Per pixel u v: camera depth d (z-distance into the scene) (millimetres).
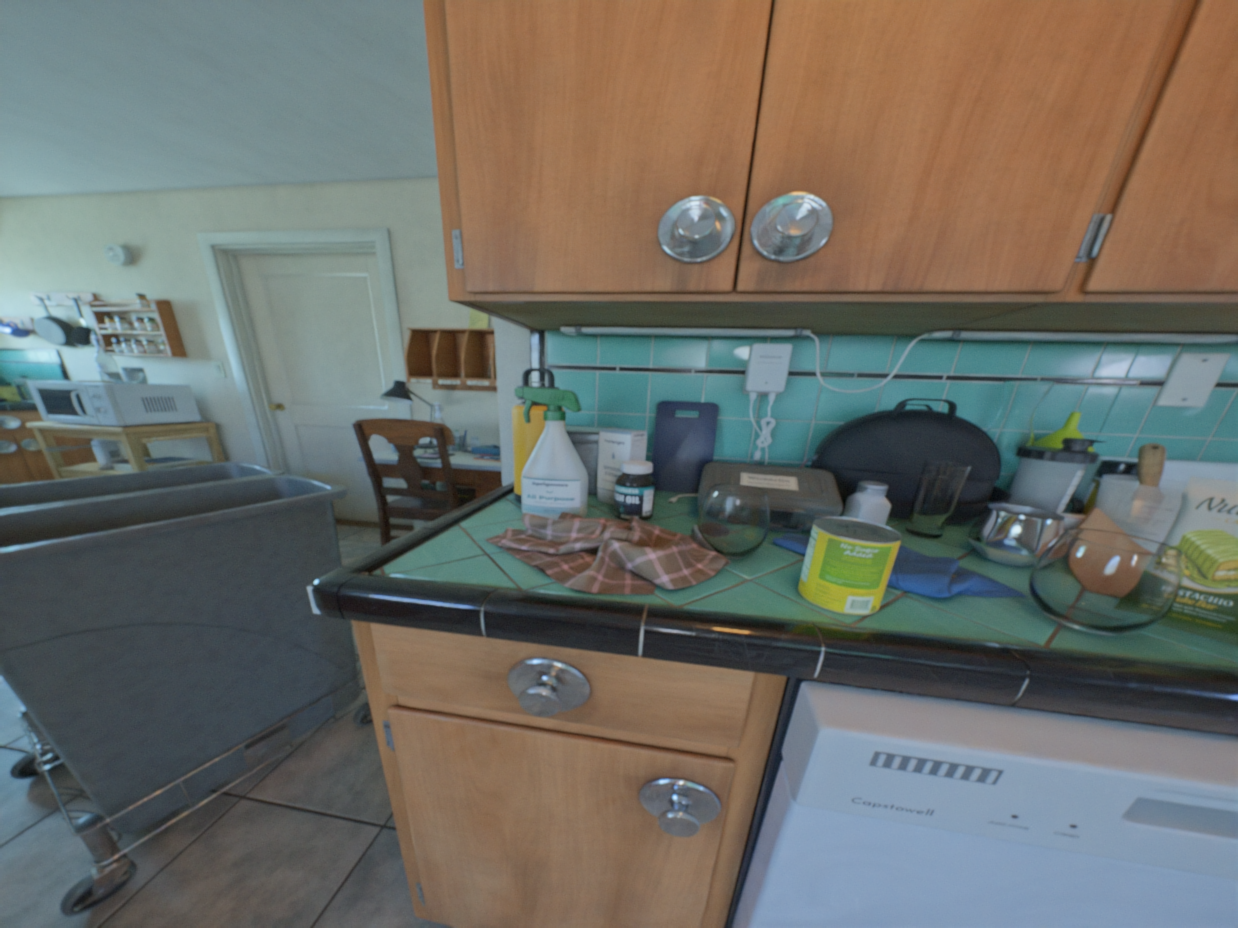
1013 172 418
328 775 954
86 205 2152
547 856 525
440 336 1952
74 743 647
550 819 498
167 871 760
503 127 475
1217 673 315
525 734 455
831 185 445
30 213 2218
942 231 443
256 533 776
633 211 482
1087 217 420
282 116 1450
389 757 525
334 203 1951
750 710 407
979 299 467
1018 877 347
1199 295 435
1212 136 387
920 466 658
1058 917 357
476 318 2008
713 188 463
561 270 517
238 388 2362
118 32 1114
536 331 834
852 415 796
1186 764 293
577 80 449
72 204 2163
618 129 458
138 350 2335
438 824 539
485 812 514
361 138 1566
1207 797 296
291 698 910
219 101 1381
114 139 1629
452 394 2183
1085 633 372
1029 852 334
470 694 447
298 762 984
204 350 2332
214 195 2029
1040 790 303
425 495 1802
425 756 496
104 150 1712
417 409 2245
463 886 581
